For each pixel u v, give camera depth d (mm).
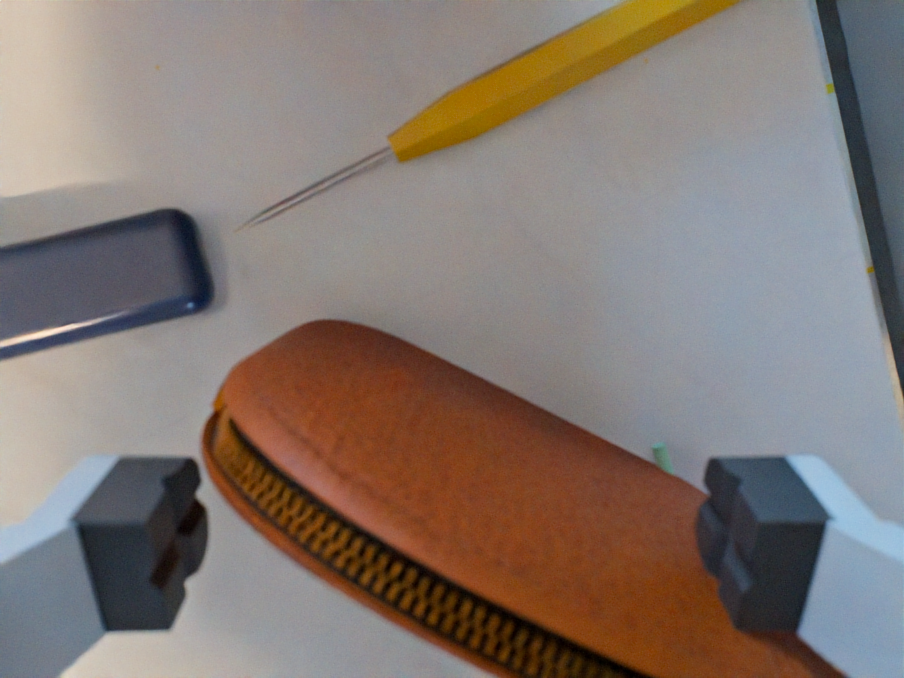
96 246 132
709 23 141
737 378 151
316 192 139
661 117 143
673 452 152
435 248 146
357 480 82
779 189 146
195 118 143
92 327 134
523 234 146
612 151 144
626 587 86
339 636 157
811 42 142
